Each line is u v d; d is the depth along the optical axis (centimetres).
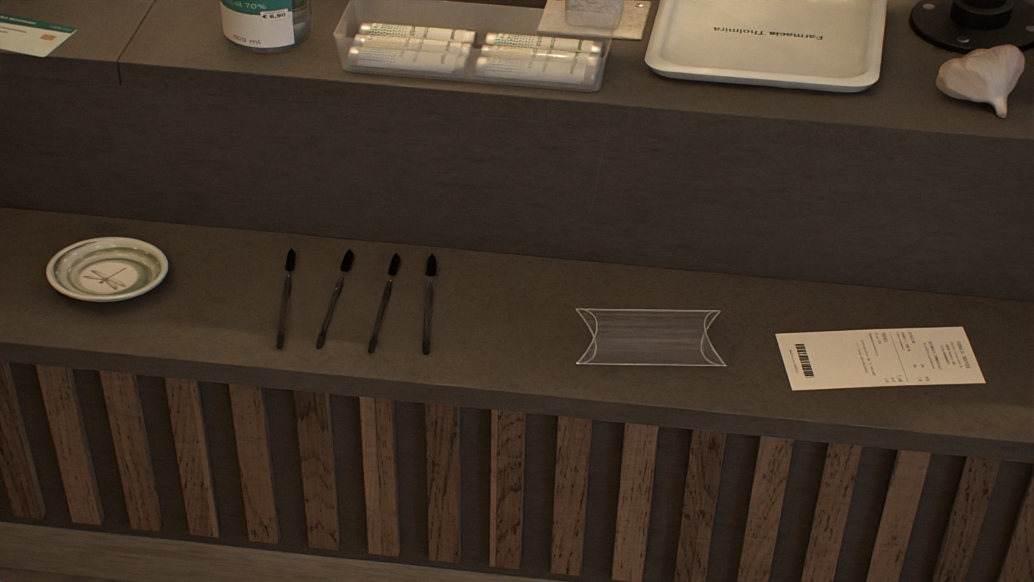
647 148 180.6
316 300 186.9
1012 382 179.3
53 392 215.1
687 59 181.4
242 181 190.3
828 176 180.2
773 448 206.1
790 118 175.8
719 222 186.0
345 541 229.6
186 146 188.0
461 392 178.7
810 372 179.9
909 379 179.3
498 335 183.4
